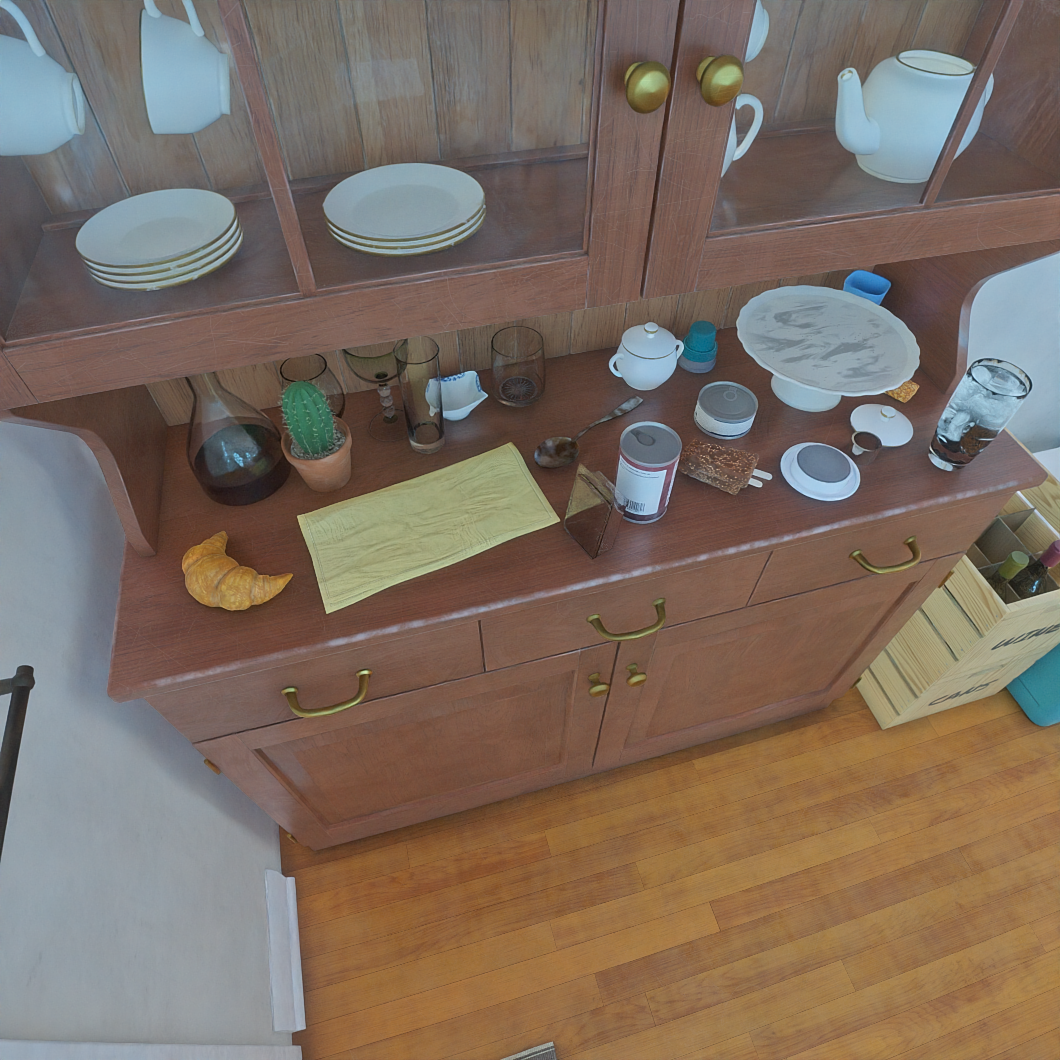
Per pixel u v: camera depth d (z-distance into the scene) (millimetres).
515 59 748
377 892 1382
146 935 809
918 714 1575
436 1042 1224
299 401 808
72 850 701
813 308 1026
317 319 577
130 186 741
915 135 716
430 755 1153
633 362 999
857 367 939
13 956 574
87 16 617
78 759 753
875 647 1343
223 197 665
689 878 1398
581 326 1062
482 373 1073
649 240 609
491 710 1075
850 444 944
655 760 1553
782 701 1473
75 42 630
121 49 645
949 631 1314
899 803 1487
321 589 815
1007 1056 1197
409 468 945
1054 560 1222
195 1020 878
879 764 1542
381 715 983
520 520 880
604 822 1469
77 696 781
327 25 677
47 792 681
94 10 616
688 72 500
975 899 1364
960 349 998
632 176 553
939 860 1412
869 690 1613
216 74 518
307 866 1413
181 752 1041
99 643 861
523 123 804
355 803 1238
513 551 856
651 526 880
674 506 901
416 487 918
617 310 1057
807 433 987
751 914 1354
